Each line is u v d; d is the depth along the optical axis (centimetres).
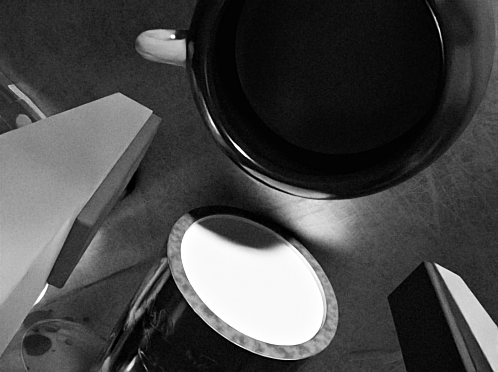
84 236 5.2
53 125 5.8
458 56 14.3
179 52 17.3
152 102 25.3
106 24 24.3
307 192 17.6
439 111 15.0
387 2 18.9
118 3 23.6
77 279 32.4
